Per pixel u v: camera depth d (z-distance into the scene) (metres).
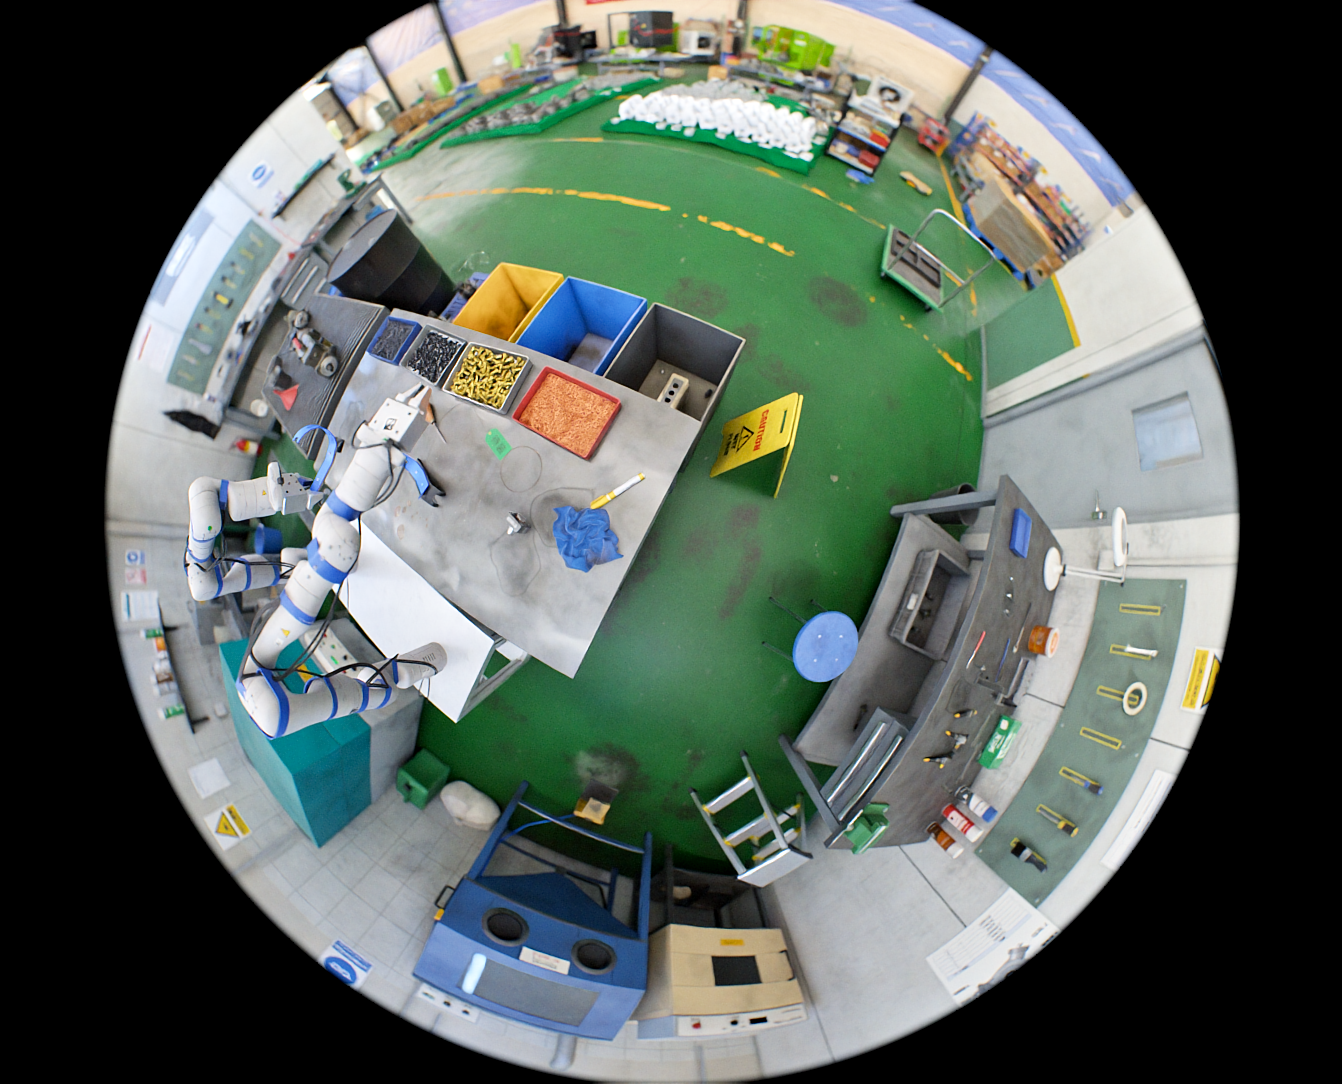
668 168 1.789
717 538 1.575
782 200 1.778
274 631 0.200
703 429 1.330
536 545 0.725
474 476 0.732
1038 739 0.504
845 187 1.843
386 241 0.818
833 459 1.616
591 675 1.515
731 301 1.672
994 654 0.724
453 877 0.774
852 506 1.600
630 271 1.677
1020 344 1.240
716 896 1.153
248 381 1.085
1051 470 0.984
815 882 0.971
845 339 1.675
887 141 1.338
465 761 1.443
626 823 1.441
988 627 0.731
